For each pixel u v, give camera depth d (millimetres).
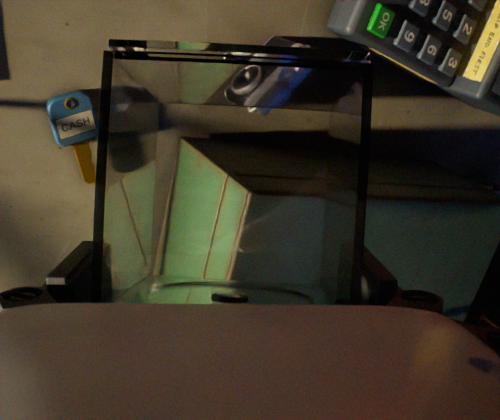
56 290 132
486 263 400
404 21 330
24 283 313
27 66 262
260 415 60
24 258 307
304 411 61
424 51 348
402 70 393
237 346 80
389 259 333
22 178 286
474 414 64
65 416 59
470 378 74
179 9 289
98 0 266
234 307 103
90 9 266
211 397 64
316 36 342
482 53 367
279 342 82
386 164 390
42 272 316
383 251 326
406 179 362
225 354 77
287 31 330
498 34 358
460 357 81
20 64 260
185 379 68
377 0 317
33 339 83
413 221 328
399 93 402
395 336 88
